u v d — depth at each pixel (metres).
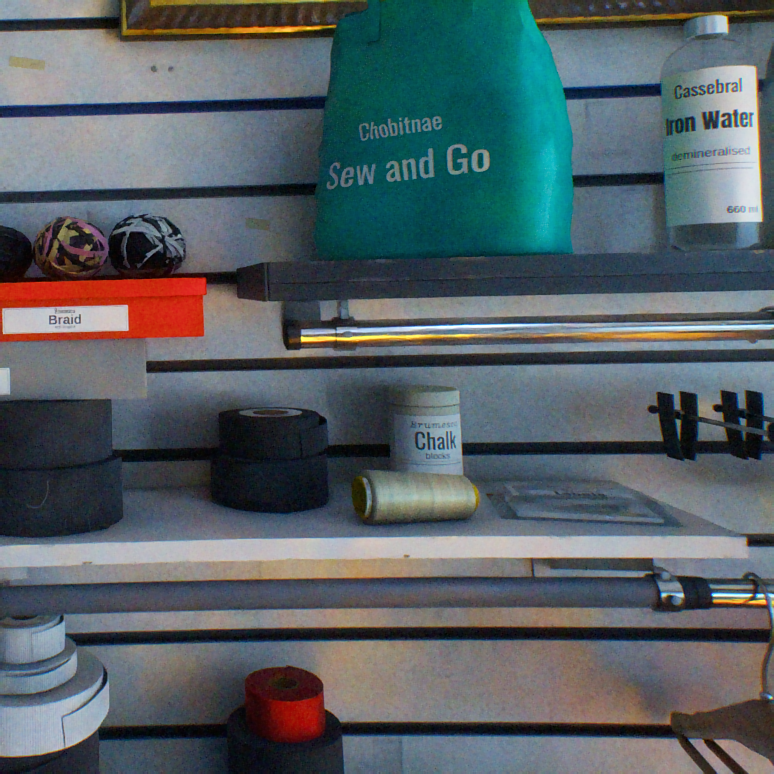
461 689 1.054
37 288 0.889
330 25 1.049
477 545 0.832
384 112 0.917
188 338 1.070
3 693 0.921
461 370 1.067
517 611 1.057
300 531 0.857
